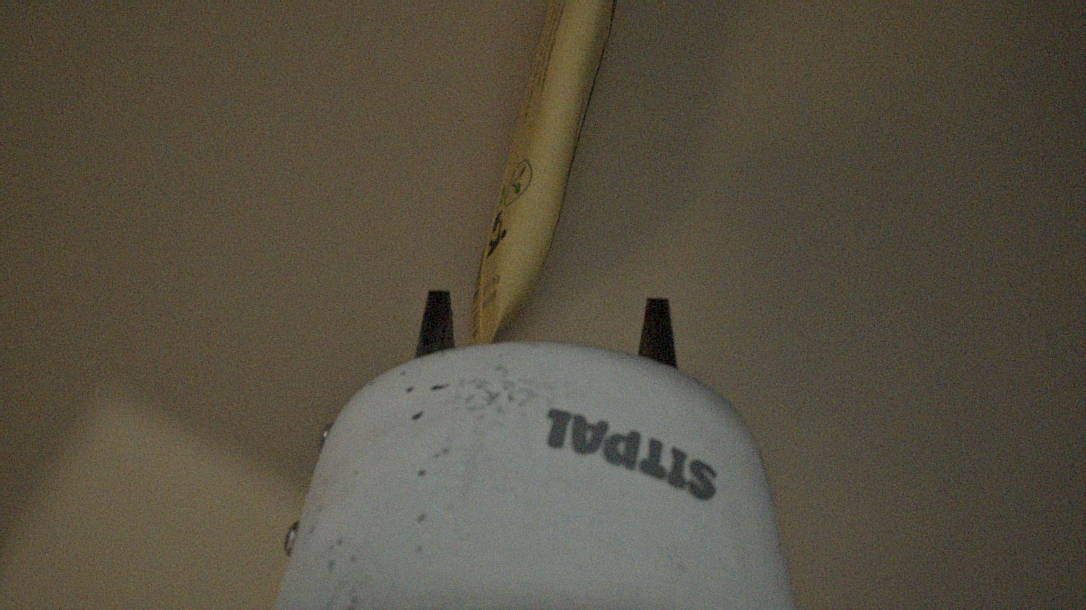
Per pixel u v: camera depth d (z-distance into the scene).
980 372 0.245
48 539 0.226
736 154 0.258
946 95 0.264
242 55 0.260
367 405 0.119
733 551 0.100
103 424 0.233
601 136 0.257
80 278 0.242
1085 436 0.241
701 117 0.260
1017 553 0.233
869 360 0.244
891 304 0.248
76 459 0.231
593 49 0.202
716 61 0.264
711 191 0.255
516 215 0.191
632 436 0.107
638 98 0.261
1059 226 0.256
